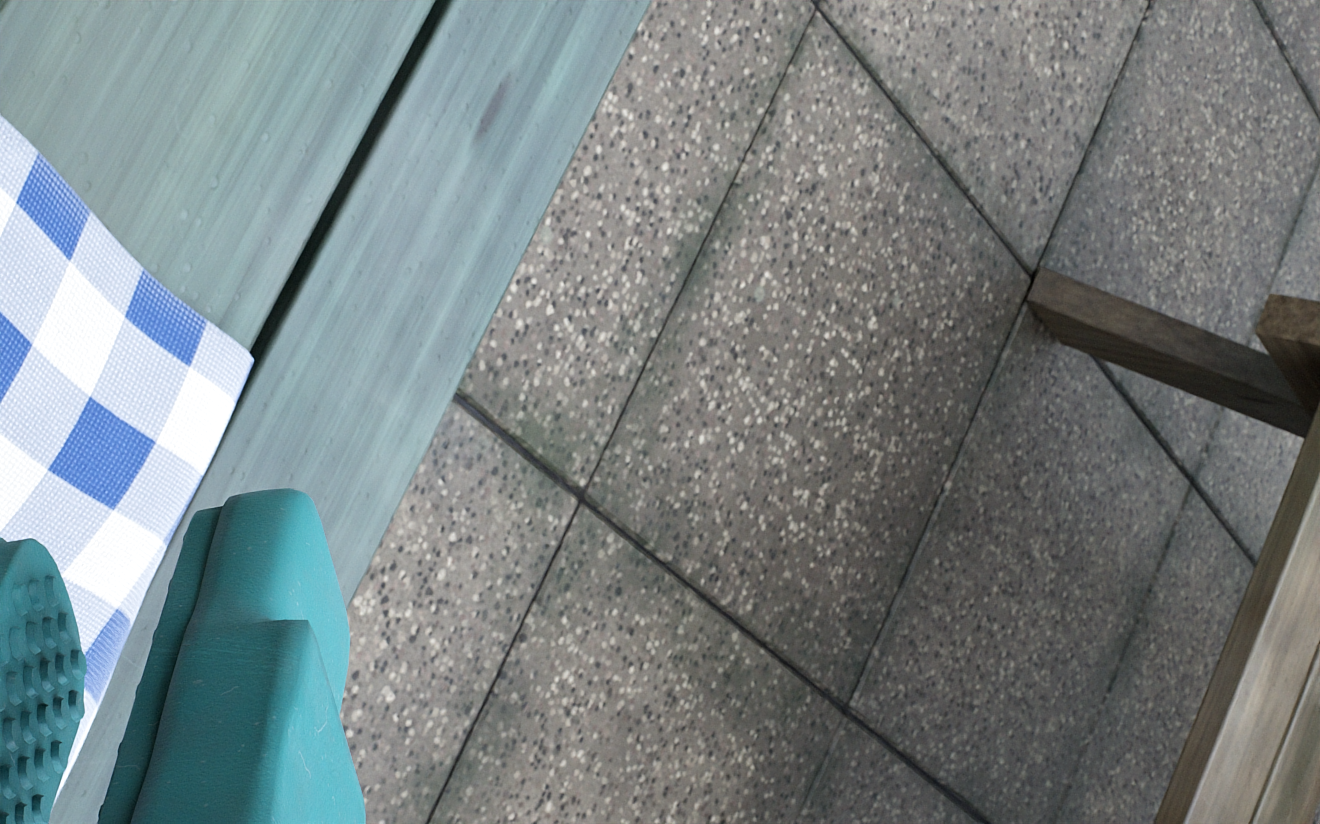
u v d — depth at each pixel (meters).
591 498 2.034
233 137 0.710
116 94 0.674
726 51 2.061
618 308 2.014
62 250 0.668
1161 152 2.684
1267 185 2.905
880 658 2.424
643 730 2.146
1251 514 3.037
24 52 0.648
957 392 2.444
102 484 0.690
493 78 1.217
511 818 2.028
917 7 2.270
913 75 2.285
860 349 2.298
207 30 0.695
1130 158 2.632
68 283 0.672
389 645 1.878
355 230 1.163
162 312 0.699
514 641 1.997
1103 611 2.774
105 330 0.685
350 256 1.164
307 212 0.738
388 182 1.174
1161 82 2.656
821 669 2.347
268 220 0.727
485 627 1.960
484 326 1.245
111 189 0.679
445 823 1.965
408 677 1.901
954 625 2.523
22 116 0.651
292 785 0.183
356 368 1.181
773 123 2.131
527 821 2.045
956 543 2.496
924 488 2.430
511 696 2.000
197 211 0.705
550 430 1.976
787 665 2.309
